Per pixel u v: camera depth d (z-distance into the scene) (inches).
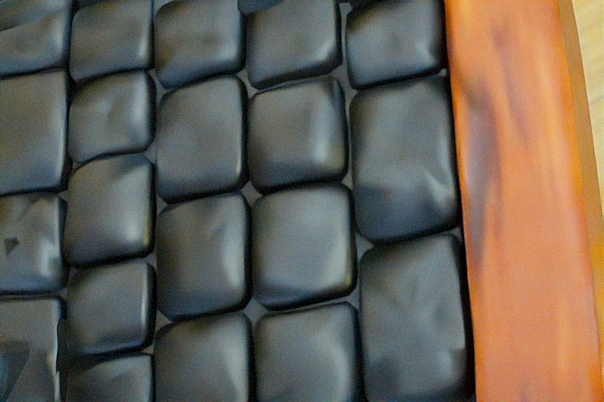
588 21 9.23
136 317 5.27
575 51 6.64
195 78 5.56
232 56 5.44
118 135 5.59
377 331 4.82
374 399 4.74
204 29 5.57
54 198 5.64
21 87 5.91
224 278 5.16
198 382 5.05
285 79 5.40
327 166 5.11
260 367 4.97
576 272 4.43
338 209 5.05
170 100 5.55
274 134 5.24
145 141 5.57
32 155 5.75
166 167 5.45
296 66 5.34
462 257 4.81
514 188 4.62
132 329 5.26
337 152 5.11
